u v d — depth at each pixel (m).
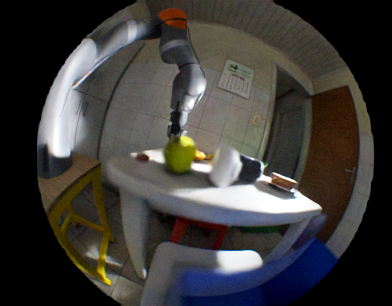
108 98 0.658
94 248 0.176
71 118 0.277
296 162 1.226
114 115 0.746
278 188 0.306
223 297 0.078
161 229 0.702
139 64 0.681
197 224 0.450
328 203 0.429
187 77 0.291
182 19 0.133
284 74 0.824
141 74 0.709
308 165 0.875
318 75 0.556
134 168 0.147
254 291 0.082
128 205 0.153
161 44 0.215
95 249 0.176
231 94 0.797
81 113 0.381
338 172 0.399
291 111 1.562
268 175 2.057
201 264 0.203
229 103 0.807
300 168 1.034
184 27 0.175
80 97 0.293
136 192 0.120
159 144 0.819
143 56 0.665
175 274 0.145
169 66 0.722
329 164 0.547
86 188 0.570
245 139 0.854
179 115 0.396
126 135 0.787
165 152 0.168
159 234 0.639
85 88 0.300
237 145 0.857
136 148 0.809
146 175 0.142
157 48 0.661
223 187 0.205
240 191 0.208
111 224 0.467
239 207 0.137
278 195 0.249
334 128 0.480
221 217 0.133
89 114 0.488
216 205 0.131
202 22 0.581
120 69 0.584
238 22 0.470
